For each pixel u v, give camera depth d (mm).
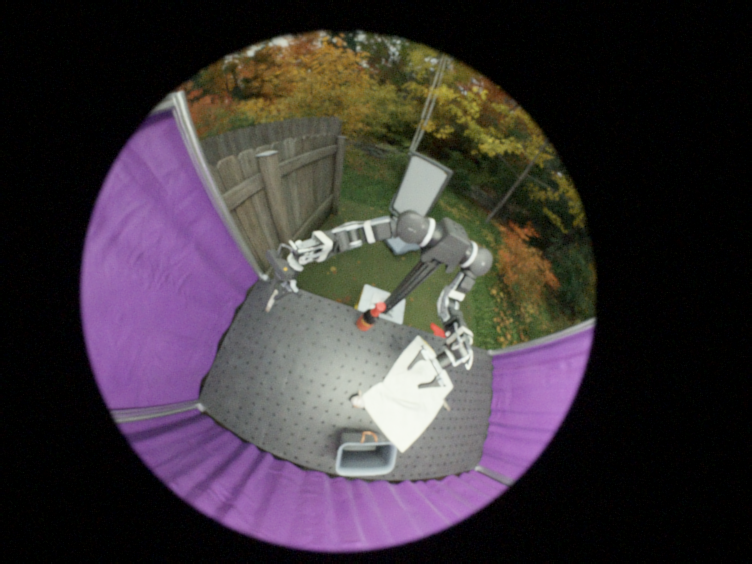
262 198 797
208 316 449
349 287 1641
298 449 377
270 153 536
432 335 668
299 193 1194
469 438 379
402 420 461
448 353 364
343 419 461
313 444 396
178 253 273
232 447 291
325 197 1832
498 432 313
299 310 673
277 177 688
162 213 184
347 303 1543
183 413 282
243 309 641
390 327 673
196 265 349
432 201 1304
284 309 679
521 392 320
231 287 550
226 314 565
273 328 617
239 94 8262
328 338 624
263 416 428
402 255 1998
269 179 665
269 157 547
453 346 371
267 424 413
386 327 672
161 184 151
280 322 635
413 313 1556
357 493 243
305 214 1498
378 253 1956
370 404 497
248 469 230
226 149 1523
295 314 661
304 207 1407
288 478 256
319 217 1937
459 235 330
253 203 744
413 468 336
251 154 529
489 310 1640
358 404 454
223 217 358
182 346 334
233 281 567
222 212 343
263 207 847
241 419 402
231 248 481
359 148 5393
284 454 357
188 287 343
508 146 1076
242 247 498
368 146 5205
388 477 320
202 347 437
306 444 393
